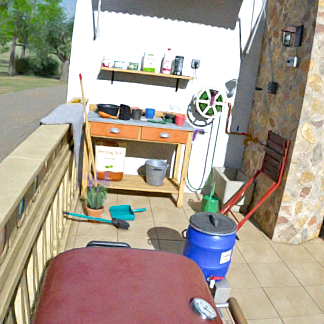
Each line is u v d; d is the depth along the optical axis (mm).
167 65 3530
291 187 2988
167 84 3716
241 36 3666
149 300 660
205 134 3935
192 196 4002
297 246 3078
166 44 3592
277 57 3313
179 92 3759
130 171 3943
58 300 639
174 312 636
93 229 2929
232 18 3597
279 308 2167
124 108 3288
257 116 3723
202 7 3524
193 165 4021
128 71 3448
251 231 3289
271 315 2090
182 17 3530
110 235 2872
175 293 696
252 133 3828
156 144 3892
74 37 3443
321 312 2140
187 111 3832
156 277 741
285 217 3064
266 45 3588
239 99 3869
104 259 781
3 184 1105
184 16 3529
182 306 659
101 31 3464
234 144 4014
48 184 1778
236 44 3685
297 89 2897
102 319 588
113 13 3426
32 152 1497
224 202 3611
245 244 3018
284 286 2430
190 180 4070
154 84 3698
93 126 3261
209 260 2079
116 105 3570
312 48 2674
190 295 705
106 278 711
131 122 3290
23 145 1585
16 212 1189
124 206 3383
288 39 2860
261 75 3684
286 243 3123
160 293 688
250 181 3461
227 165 4078
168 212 3486
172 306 653
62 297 644
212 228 2086
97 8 3389
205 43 3640
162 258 822
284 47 3168
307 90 2765
